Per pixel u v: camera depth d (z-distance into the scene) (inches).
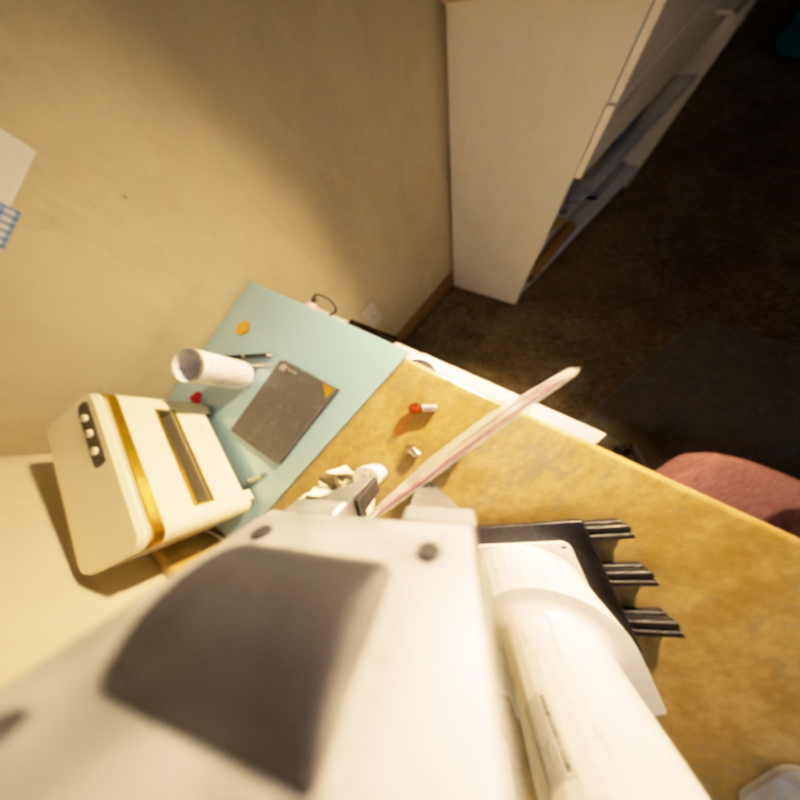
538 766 4.17
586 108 15.29
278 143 13.74
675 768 3.78
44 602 10.31
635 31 12.10
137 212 11.93
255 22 10.50
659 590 9.08
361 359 14.02
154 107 10.24
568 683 4.94
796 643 7.88
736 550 8.52
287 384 15.23
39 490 14.29
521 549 9.35
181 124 11.02
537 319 36.89
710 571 8.69
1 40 7.59
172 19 9.21
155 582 12.93
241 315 17.73
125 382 16.89
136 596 12.00
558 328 35.83
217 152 12.37
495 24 14.02
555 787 3.77
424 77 16.54
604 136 16.54
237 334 17.68
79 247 11.45
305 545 2.35
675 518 9.12
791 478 16.52
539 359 36.28
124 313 14.27
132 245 12.59
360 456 13.72
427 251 30.51
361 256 23.68
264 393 15.80
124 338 15.10
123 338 15.06
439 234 29.78
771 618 8.11
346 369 14.29
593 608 6.61
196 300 16.39
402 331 40.83
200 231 14.06
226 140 12.30
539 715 4.67
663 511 9.25
